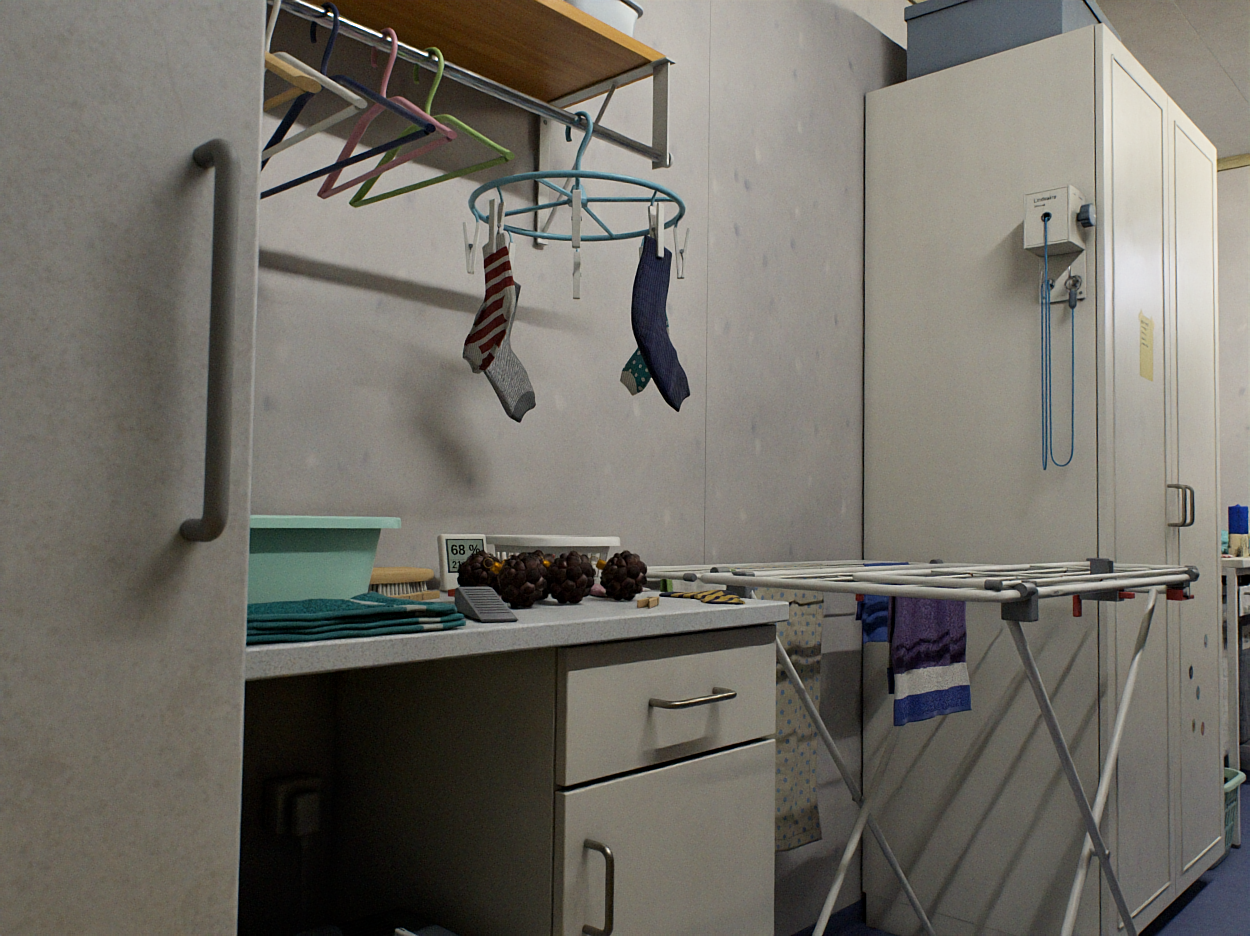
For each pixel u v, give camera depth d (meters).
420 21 1.489
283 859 1.408
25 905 0.623
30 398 0.631
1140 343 2.391
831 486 2.485
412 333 1.585
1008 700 2.313
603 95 1.915
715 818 1.345
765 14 2.317
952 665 1.933
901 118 2.559
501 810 1.214
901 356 2.530
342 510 1.487
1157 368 2.490
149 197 0.687
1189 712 2.638
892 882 2.485
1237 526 3.405
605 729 1.195
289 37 1.440
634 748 1.231
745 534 2.220
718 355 2.161
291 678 1.422
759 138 2.290
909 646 1.813
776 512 2.309
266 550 1.084
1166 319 2.557
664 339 1.341
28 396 0.630
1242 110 3.654
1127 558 2.289
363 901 1.396
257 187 0.744
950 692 1.924
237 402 0.729
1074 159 2.267
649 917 1.245
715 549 2.140
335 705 1.472
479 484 1.677
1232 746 3.202
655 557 1.998
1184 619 2.622
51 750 0.635
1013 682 2.308
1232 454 4.071
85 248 0.656
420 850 1.316
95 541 0.657
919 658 1.822
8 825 0.617
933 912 2.412
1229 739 3.208
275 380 1.414
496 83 1.343
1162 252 2.543
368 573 1.207
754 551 2.243
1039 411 2.295
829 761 2.453
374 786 1.391
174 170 0.699
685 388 1.380
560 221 1.826
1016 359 2.335
